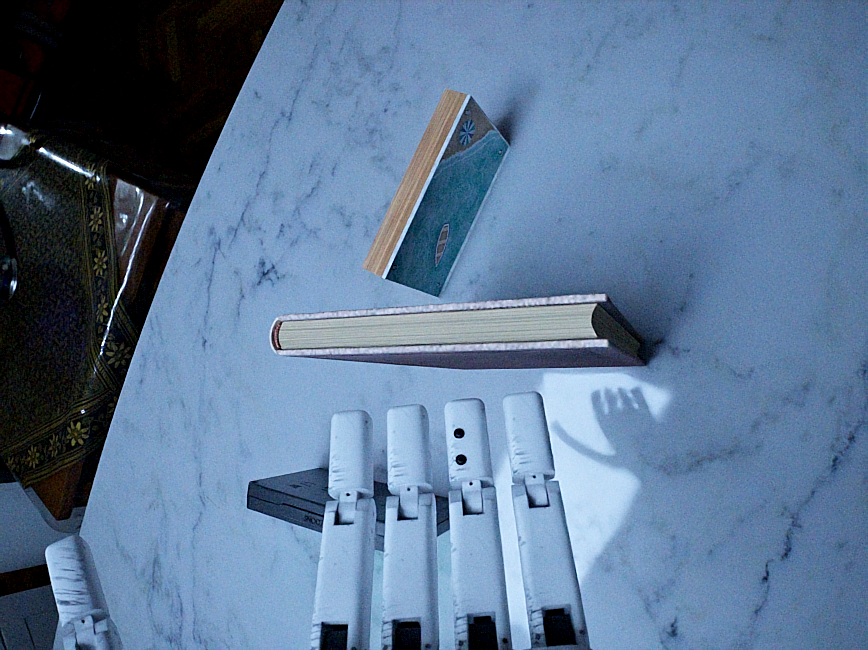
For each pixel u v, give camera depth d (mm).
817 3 383
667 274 417
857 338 354
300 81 601
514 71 491
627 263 431
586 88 461
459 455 175
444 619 459
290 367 557
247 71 1704
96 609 141
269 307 578
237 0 1786
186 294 636
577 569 419
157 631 605
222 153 640
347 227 548
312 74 595
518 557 440
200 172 1734
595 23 464
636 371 419
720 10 418
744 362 387
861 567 333
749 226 395
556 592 140
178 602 594
